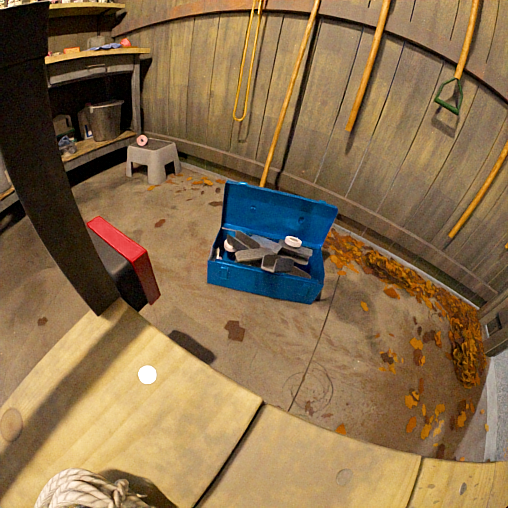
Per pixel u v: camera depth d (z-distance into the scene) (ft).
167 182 4.246
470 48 0.948
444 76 1.497
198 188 4.220
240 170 4.174
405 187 2.854
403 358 2.206
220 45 2.715
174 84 3.622
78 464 0.256
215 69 3.085
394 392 1.871
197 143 4.354
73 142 3.270
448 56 1.219
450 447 1.199
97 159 4.839
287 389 1.876
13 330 1.503
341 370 2.070
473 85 1.285
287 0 1.702
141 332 0.591
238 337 2.210
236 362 2.019
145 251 0.801
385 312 2.726
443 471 0.283
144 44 3.125
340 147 3.068
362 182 3.227
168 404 0.460
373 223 3.427
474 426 1.309
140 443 0.363
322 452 0.409
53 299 1.987
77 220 0.399
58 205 0.336
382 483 0.313
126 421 0.395
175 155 4.274
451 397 1.732
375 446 0.412
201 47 2.850
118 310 0.623
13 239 2.409
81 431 0.329
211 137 4.125
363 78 2.023
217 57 2.903
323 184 3.628
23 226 2.669
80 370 0.451
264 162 3.940
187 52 3.008
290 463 0.385
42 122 0.219
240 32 2.427
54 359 0.440
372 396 1.847
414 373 2.041
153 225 3.246
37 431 0.264
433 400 1.742
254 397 0.516
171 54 3.139
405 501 0.242
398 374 2.042
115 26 2.889
